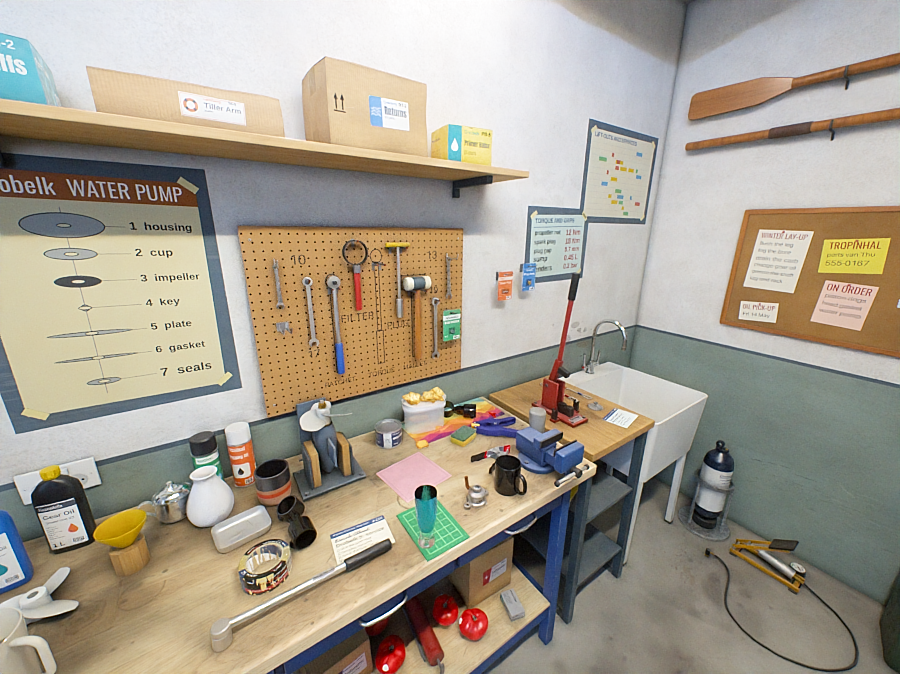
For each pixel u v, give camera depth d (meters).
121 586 0.821
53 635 0.722
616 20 1.698
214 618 0.757
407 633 1.332
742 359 2.015
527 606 1.433
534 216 1.701
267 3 0.961
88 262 0.886
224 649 0.700
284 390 1.211
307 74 0.958
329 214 1.179
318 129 0.957
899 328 1.525
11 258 0.814
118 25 0.822
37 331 0.865
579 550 1.487
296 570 0.865
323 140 0.945
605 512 2.238
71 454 0.956
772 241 1.821
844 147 1.584
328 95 0.882
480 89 1.381
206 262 1.022
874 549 1.699
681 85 2.055
